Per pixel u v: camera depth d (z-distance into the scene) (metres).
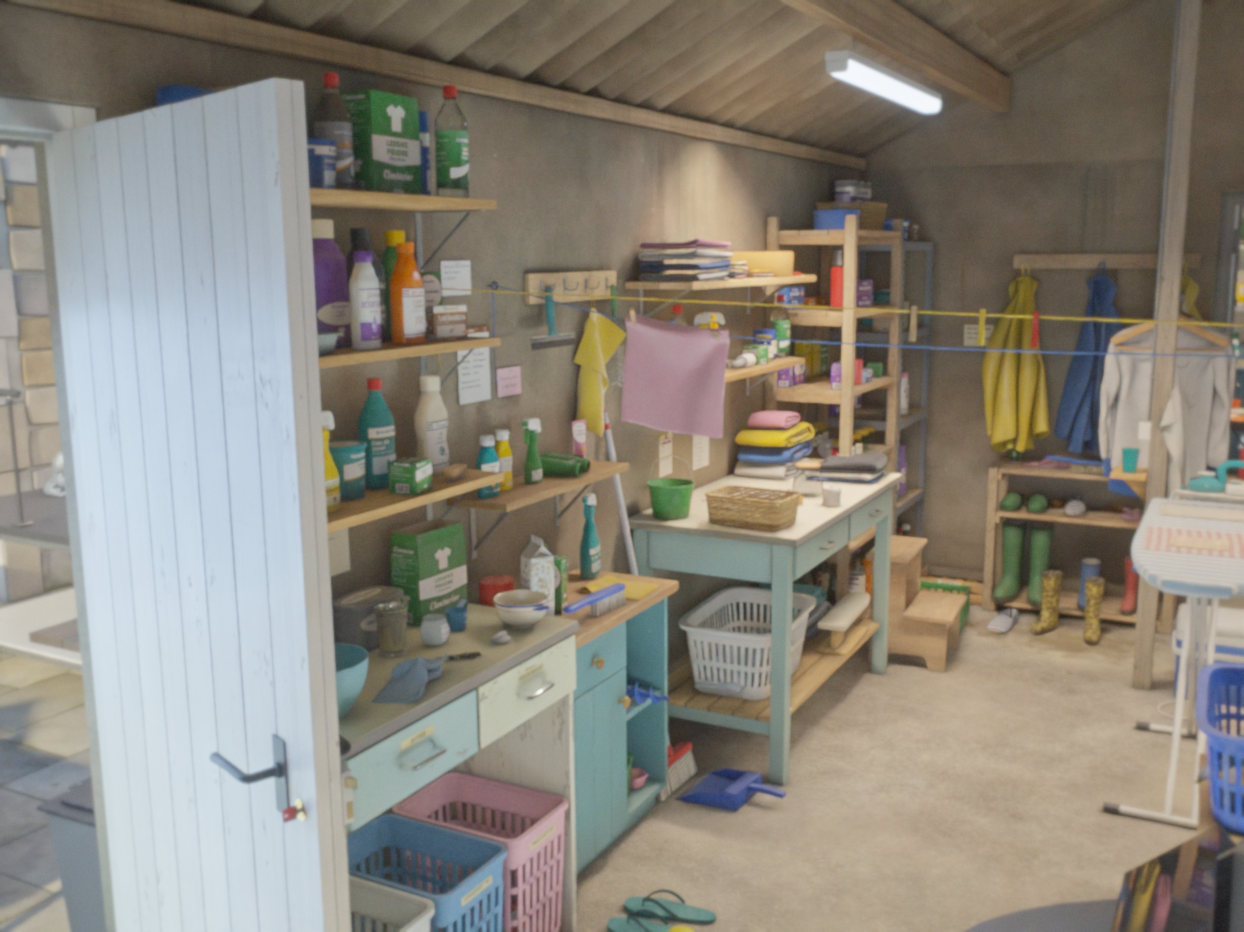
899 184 6.249
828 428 6.159
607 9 3.219
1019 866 3.528
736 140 4.764
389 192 2.756
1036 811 3.874
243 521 1.720
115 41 2.222
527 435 3.391
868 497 4.591
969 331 6.197
